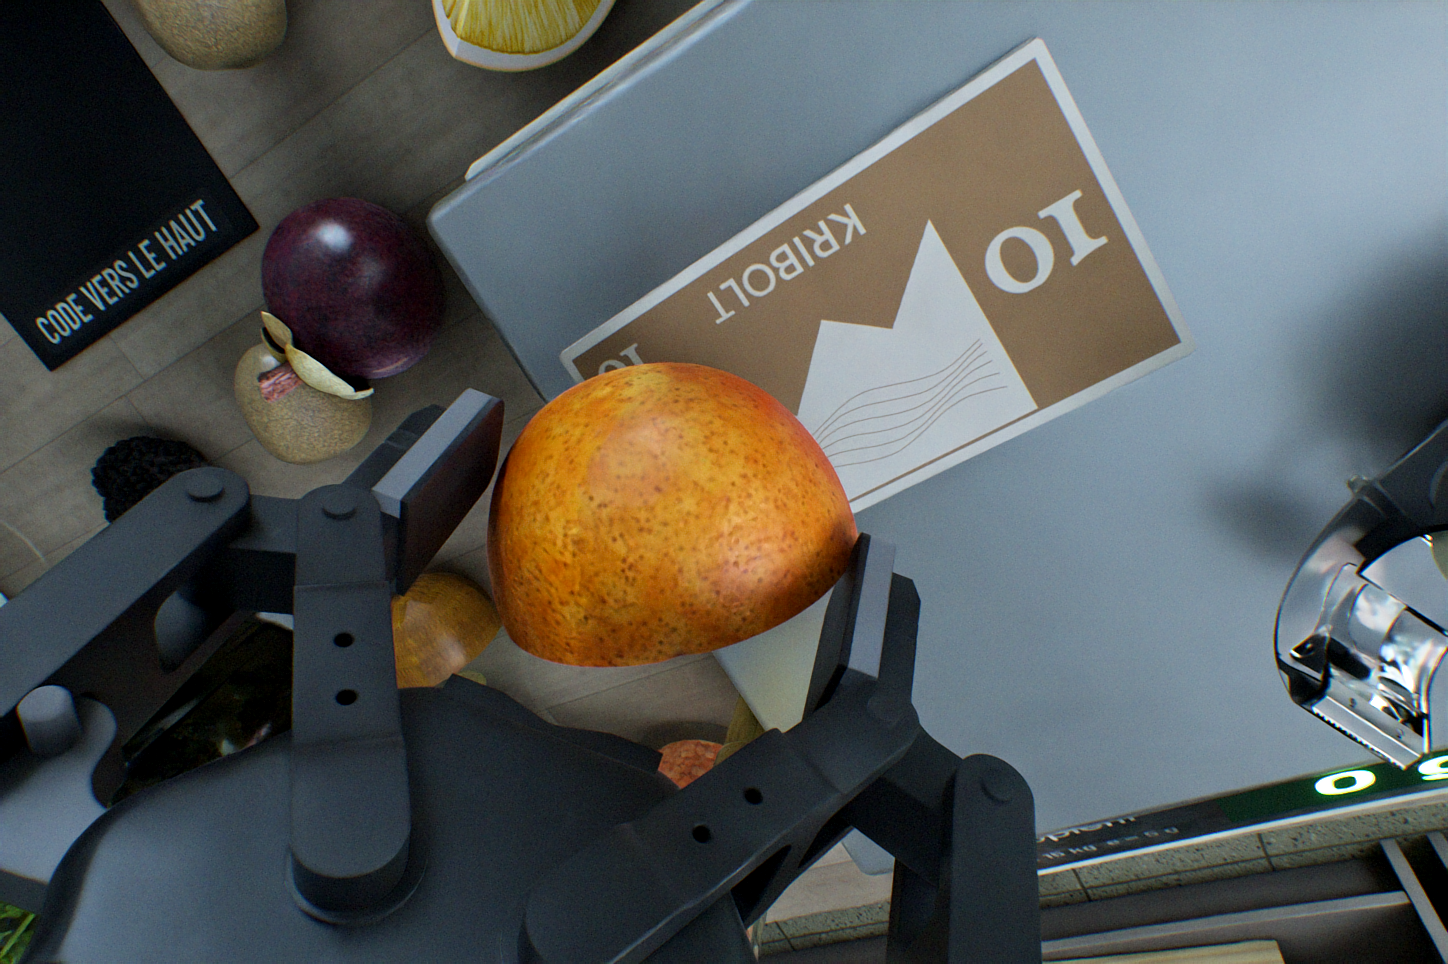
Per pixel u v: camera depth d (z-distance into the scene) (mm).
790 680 257
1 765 107
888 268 195
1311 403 194
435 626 354
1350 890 1432
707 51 188
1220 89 172
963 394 204
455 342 345
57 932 91
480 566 392
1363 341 186
